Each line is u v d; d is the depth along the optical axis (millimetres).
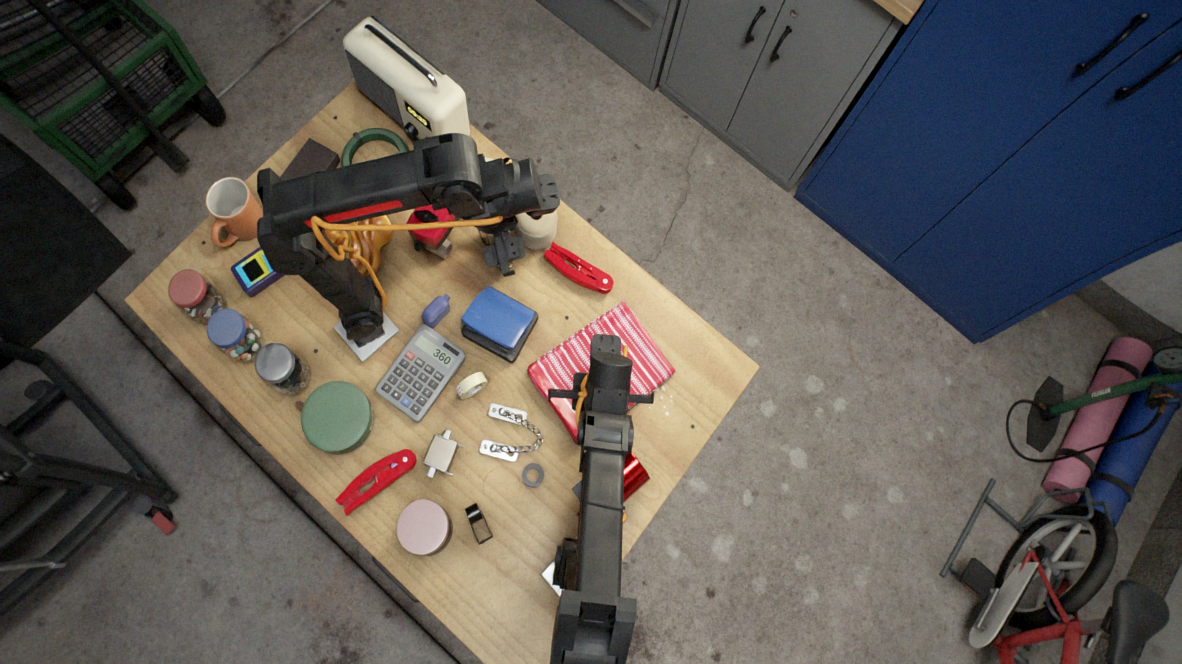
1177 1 1275
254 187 1316
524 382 1249
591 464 862
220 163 2261
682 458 1233
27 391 1882
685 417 1255
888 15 1639
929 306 2325
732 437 2137
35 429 1962
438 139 801
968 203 1885
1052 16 1382
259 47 2406
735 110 2283
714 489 2085
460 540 1160
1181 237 1545
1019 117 1587
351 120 1376
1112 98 1421
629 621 738
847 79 1872
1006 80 1543
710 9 2027
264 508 1958
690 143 2436
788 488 2105
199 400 2030
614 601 743
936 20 1559
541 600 1143
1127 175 1513
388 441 1198
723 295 2276
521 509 1183
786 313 2276
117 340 2059
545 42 2510
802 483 2114
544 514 1184
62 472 1387
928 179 1926
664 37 2236
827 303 2299
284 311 1249
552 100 2440
